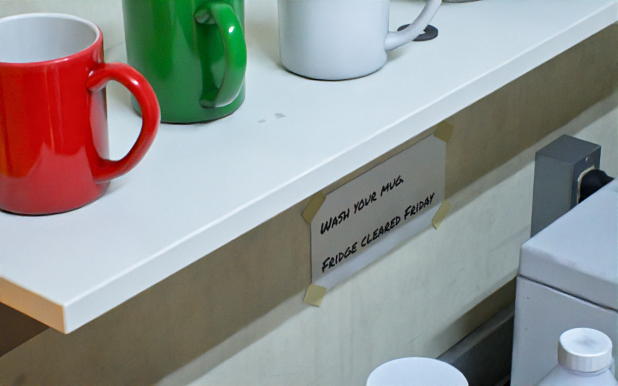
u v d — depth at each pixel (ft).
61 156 2.793
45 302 2.597
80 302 2.595
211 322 4.223
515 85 5.186
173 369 4.149
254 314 4.372
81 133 2.800
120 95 3.348
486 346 5.442
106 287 2.636
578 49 5.472
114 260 2.698
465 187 5.117
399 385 4.638
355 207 4.618
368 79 3.413
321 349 4.704
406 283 4.993
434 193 4.961
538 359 4.786
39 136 2.761
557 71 5.395
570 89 5.512
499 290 5.527
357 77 3.423
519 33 3.652
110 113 3.263
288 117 3.234
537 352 4.778
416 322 5.119
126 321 3.936
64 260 2.700
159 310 4.029
